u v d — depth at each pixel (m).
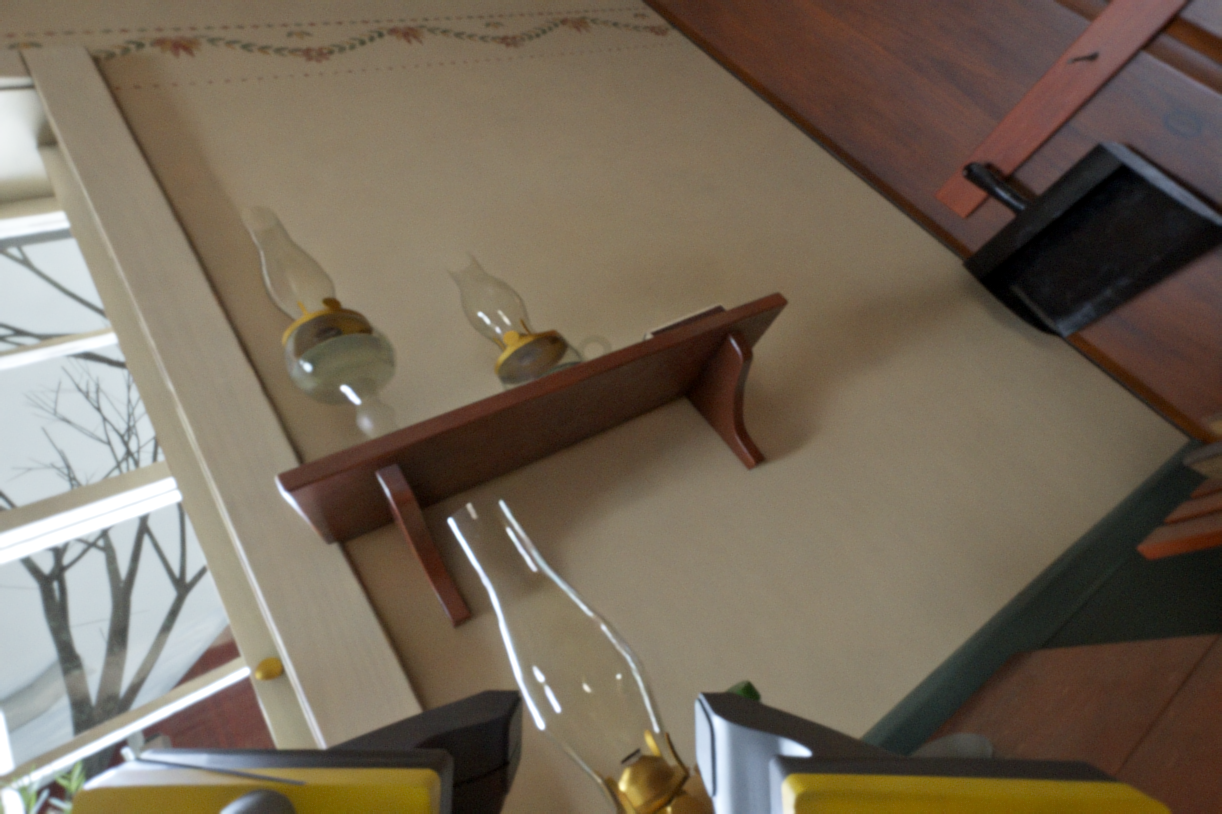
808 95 1.227
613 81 1.234
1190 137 0.808
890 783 0.068
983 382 0.933
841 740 0.105
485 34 1.234
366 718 0.498
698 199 1.054
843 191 1.172
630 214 0.990
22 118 0.888
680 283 0.918
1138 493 0.849
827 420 0.820
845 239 1.079
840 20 1.111
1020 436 0.880
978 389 0.921
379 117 1.001
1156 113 0.824
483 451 0.573
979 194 1.025
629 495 0.692
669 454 0.735
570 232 0.933
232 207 0.820
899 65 1.060
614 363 0.568
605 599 0.617
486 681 0.551
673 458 0.733
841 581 0.684
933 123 1.055
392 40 1.146
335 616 0.538
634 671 0.583
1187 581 0.785
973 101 0.991
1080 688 0.507
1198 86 0.782
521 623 0.587
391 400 0.699
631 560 0.647
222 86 0.962
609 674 0.577
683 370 0.685
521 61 1.203
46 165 0.904
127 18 1.010
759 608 0.646
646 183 1.049
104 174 0.779
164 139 0.867
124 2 1.033
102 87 0.872
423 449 0.496
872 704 0.612
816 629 0.646
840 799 0.066
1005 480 0.825
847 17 1.098
